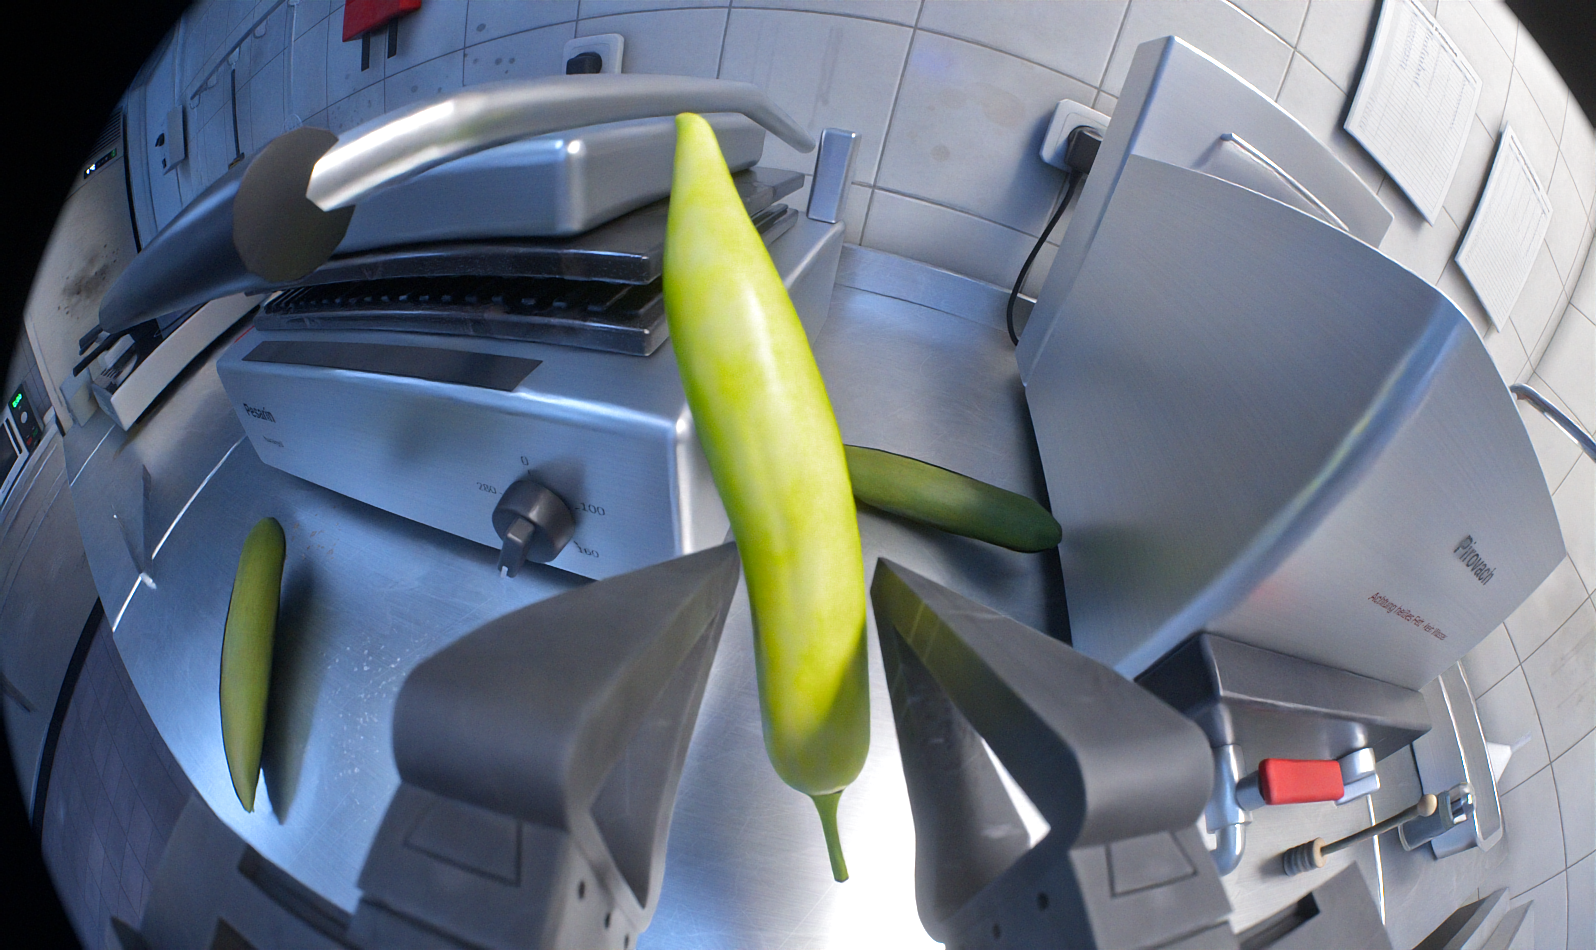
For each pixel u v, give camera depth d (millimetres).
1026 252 486
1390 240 285
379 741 149
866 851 179
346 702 152
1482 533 84
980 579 282
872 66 347
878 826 186
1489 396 54
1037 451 383
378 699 160
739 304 74
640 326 153
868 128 404
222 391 239
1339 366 95
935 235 492
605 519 176
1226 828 146
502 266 131
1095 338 282
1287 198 219
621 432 143
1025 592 283
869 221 490
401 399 139
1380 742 163
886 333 463
